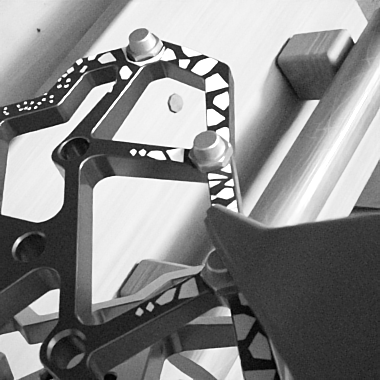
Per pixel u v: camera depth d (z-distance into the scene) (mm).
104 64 149
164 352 155
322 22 395
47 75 366
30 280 119
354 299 56
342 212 417
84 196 128
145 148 130
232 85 139
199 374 281
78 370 105
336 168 313
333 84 334
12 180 277
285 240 75
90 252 124
